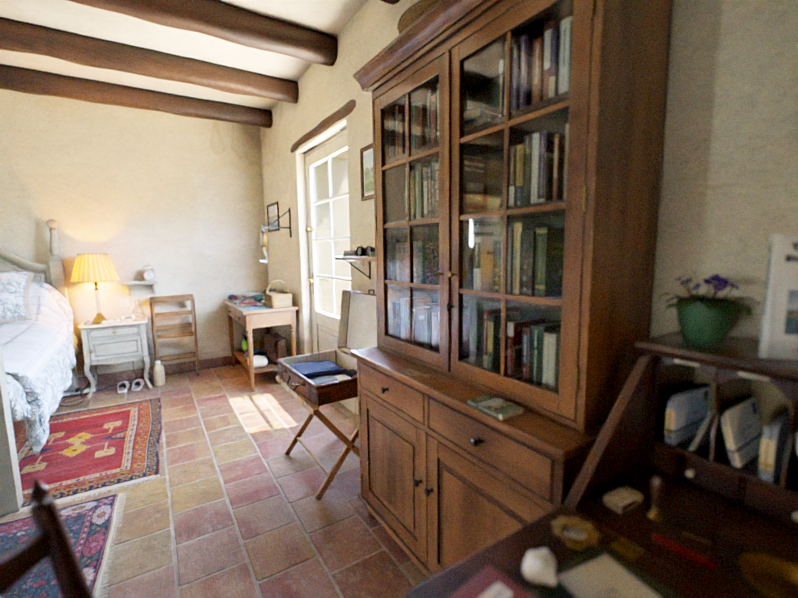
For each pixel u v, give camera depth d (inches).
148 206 158.74
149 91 138.88
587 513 31.46
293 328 151.24
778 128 34.96
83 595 25.96
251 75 125.87
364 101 96.69
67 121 143.30
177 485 88.01
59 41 101.39
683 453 35.50
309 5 92.91
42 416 85.17
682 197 41.56
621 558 26.86
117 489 86.67
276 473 92.18
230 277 177.55
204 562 66.04
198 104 146.79
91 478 90.64
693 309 34.67
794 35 33.67
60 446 105.92
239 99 149.65
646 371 36.18
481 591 23.82
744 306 37.93
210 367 176.38
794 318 29.68
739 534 28.95
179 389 149.68
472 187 56.58
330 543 69.95
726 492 33.00
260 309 144.38
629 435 35.68
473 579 24.69
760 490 31.09
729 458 34.22
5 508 78.47
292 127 142.07
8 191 136.95
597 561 26.61
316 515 77.36
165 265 163.82
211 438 110.01
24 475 92.24
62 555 25.35
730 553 27.18
